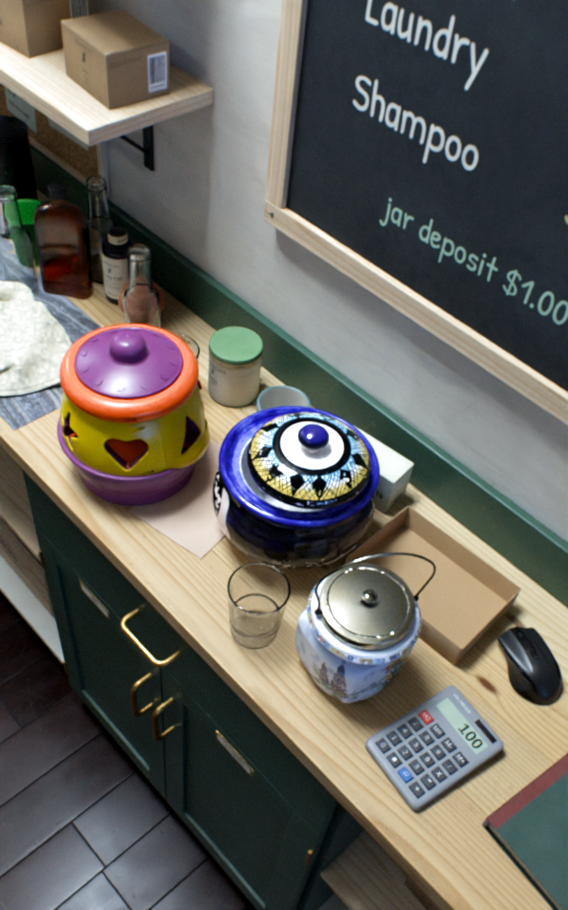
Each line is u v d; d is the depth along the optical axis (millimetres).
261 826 1399
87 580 1416
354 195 1127
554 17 818
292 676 1109
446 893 952
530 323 1018
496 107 910
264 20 1110
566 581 1186
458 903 946
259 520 1119
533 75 862
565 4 804
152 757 1702
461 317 1094
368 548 1232
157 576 1193
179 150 1384
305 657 1071
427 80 957
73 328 1516
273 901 1555
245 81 1192
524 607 1208
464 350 1105
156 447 1170
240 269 1421
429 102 969
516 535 1215
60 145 1638
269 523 1113
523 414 1115
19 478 1803
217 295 1480
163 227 1532
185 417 1184
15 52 1272
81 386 1133
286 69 1092
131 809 1888
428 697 1105
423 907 1318
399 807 1010
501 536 1240
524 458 1153
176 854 1834
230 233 1392
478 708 1101
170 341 1198
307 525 1089
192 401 1197
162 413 1134
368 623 988
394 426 1298
